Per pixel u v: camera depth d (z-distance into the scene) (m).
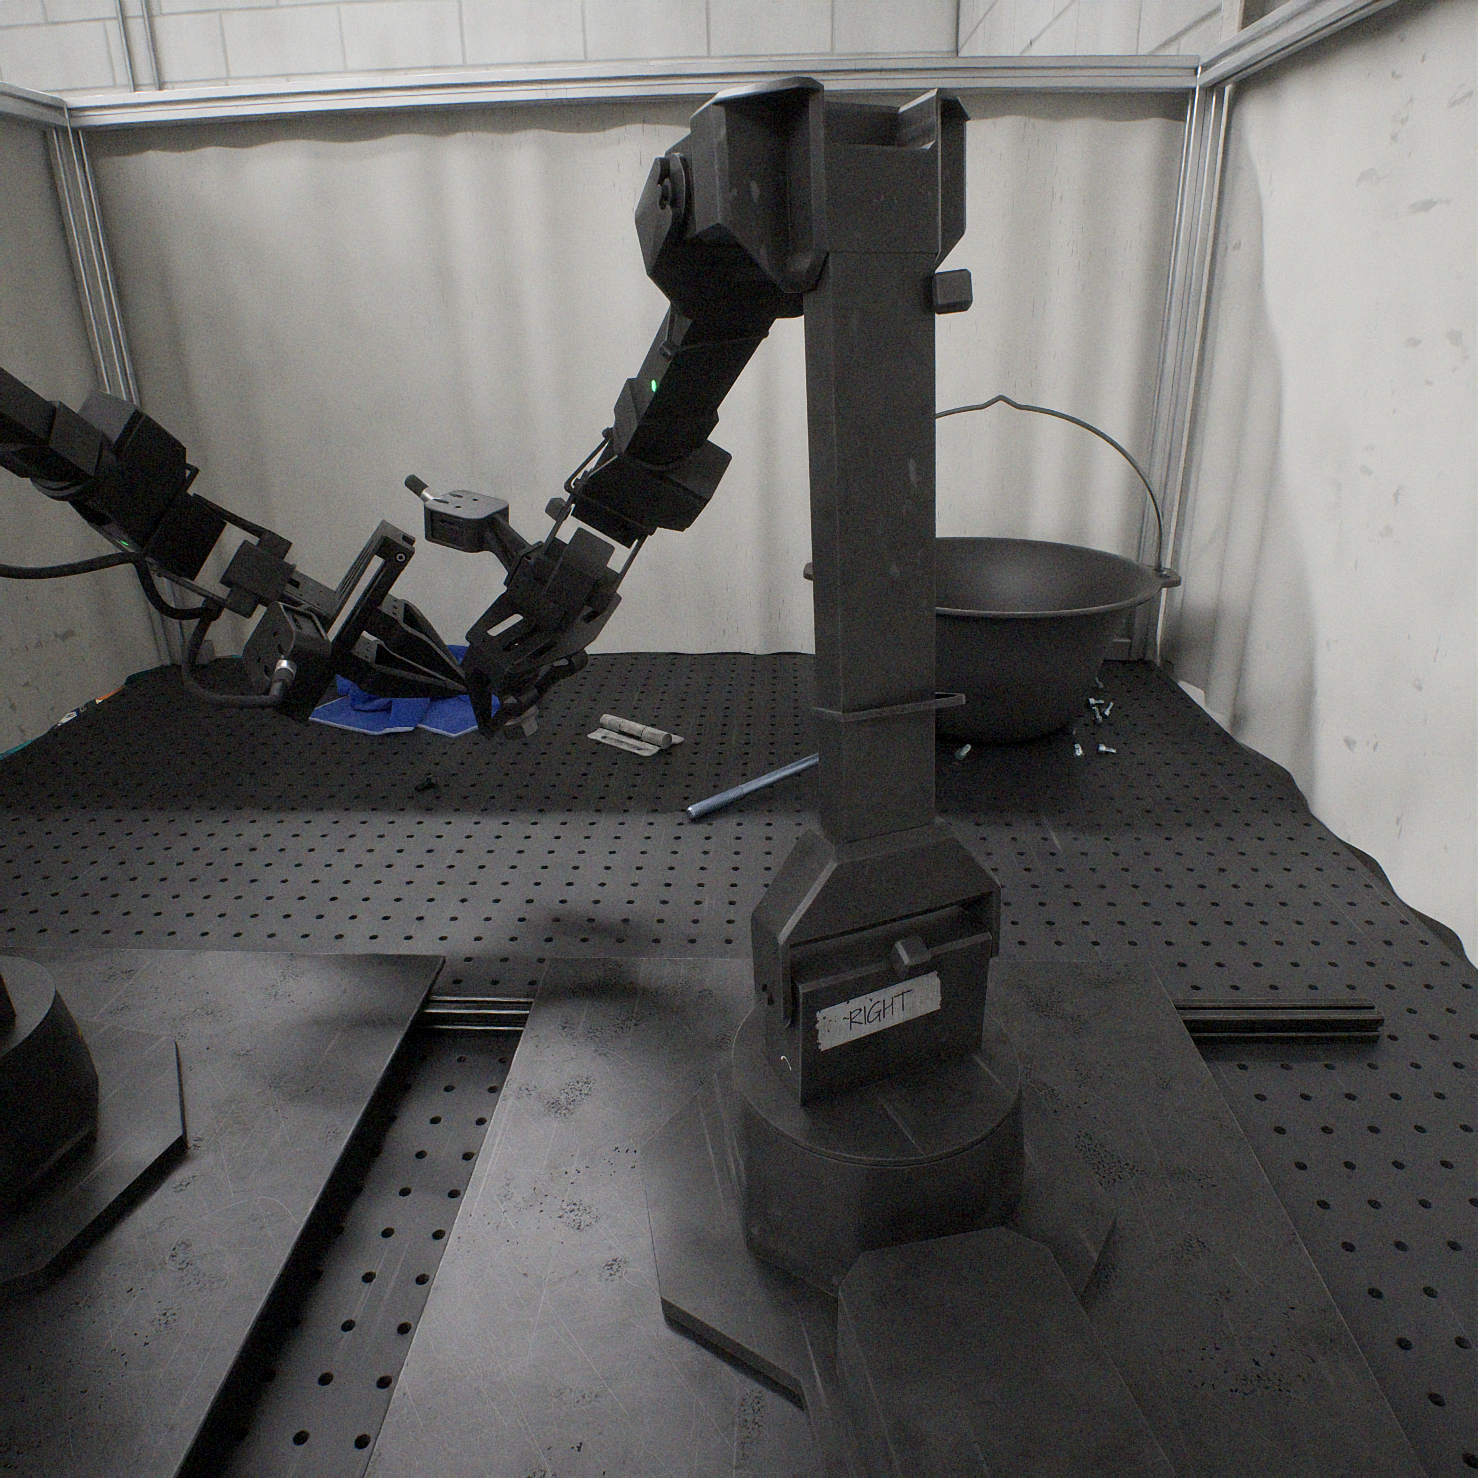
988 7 2.812
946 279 0.338
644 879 0.798
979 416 1.199
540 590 0.700
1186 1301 0.416
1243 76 0.974
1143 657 1.267
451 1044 0.619
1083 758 0.996
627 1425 0.374
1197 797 0.912
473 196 1.130
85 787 0.974
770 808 0.908
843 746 0.378
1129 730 1.059
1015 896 0.764
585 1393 0.386
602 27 3.278
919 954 0.399
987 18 2.828
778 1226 0.419
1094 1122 0.513
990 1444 0.312
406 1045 0.618
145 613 1.293
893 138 0.347
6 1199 0.451
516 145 1.112
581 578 0.660
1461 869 0.696
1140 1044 0.567
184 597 1.324
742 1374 0.392
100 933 0.736
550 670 0.776
